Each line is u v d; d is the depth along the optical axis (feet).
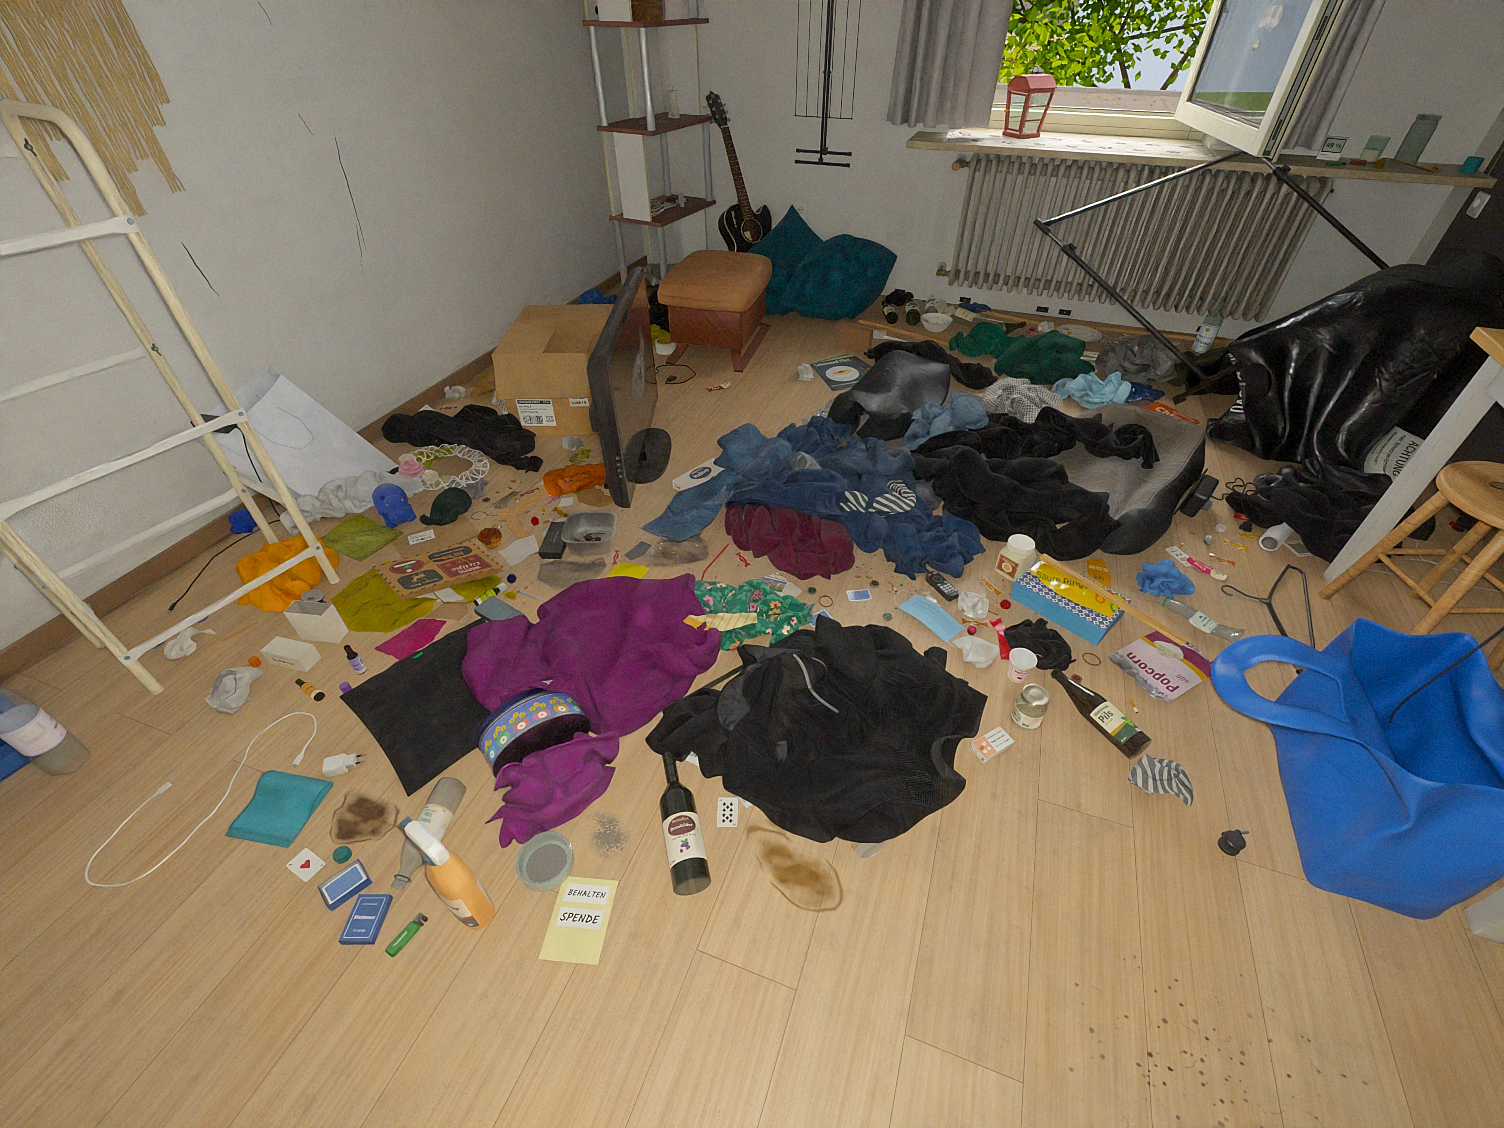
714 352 10.467
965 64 9.514
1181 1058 3.590
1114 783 4.829
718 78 11.157
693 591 5.755
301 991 3.806
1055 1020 3.719
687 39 10.585
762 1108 3.420
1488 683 4.143
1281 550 6.846
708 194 11.852
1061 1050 3.614
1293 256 9.573
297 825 4.536
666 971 3.893
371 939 3.967
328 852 4.415
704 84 11.284
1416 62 8.405
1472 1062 3.583
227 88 6.081
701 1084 3.494
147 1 5.419
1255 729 5.188
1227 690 4.318
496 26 8.769
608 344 6.167
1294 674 5.607
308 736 5.094
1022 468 6.876
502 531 7.015
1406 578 5.577
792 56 10.611
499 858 4.391
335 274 7.459
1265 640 4.414
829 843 4.480
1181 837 4.525
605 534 6.980
